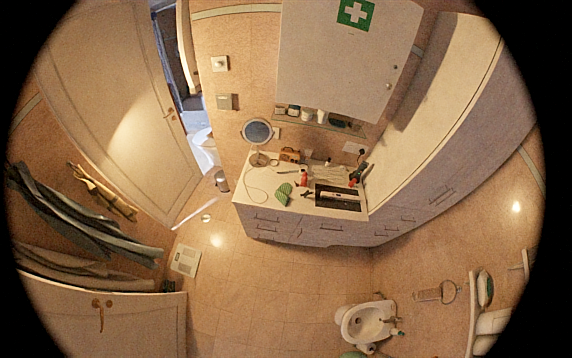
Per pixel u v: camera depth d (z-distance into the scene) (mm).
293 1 246
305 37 345
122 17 238
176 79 1988
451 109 261
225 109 782
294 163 984
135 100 674
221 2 320
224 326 965
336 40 331
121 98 565
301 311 1095
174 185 1379
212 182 1846
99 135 507
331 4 232
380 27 245
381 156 747
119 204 629
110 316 278
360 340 647
